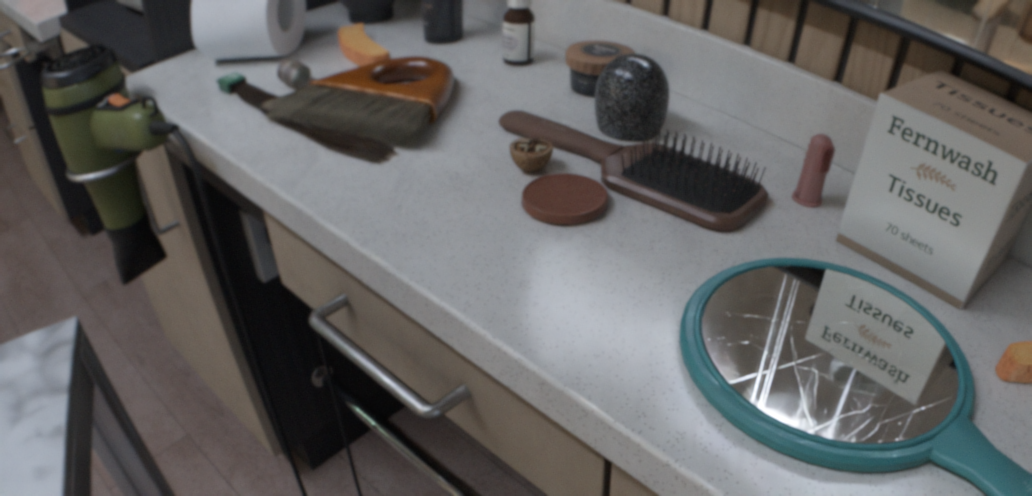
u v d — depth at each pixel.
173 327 1.200
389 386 0.509
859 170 0.507
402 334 0.535
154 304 1.221
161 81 0.609
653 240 0.517
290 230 0.558
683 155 0.569
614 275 0.484
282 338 1.057
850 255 0.548
